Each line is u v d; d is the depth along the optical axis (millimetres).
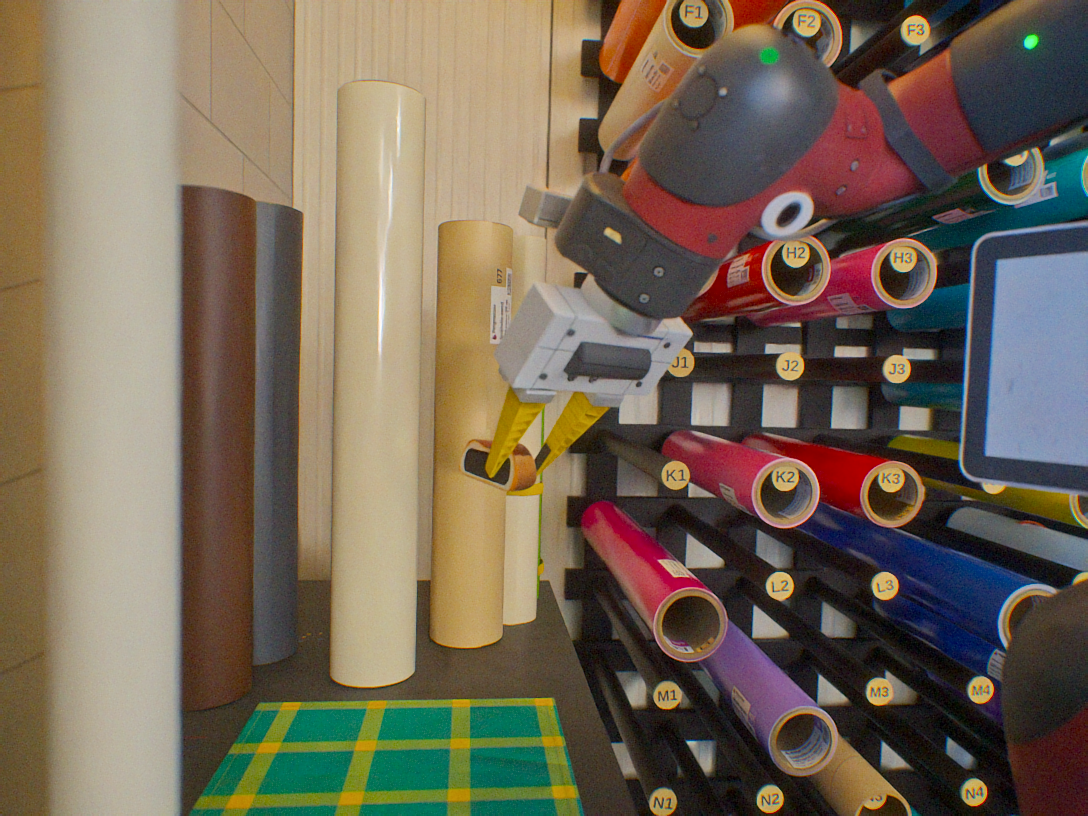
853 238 1443
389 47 1542
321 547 1588
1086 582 392
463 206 1576
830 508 1555
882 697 1095
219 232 700
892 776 1693
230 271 709
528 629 970
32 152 433
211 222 696
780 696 1017
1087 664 362
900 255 1058
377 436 764
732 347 1654
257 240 799
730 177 443
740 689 1094
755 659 1139
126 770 243
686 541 1634
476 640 897
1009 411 486
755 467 1073
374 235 751
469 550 889
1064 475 461
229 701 734
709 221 465
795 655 1652
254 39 1259
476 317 874
